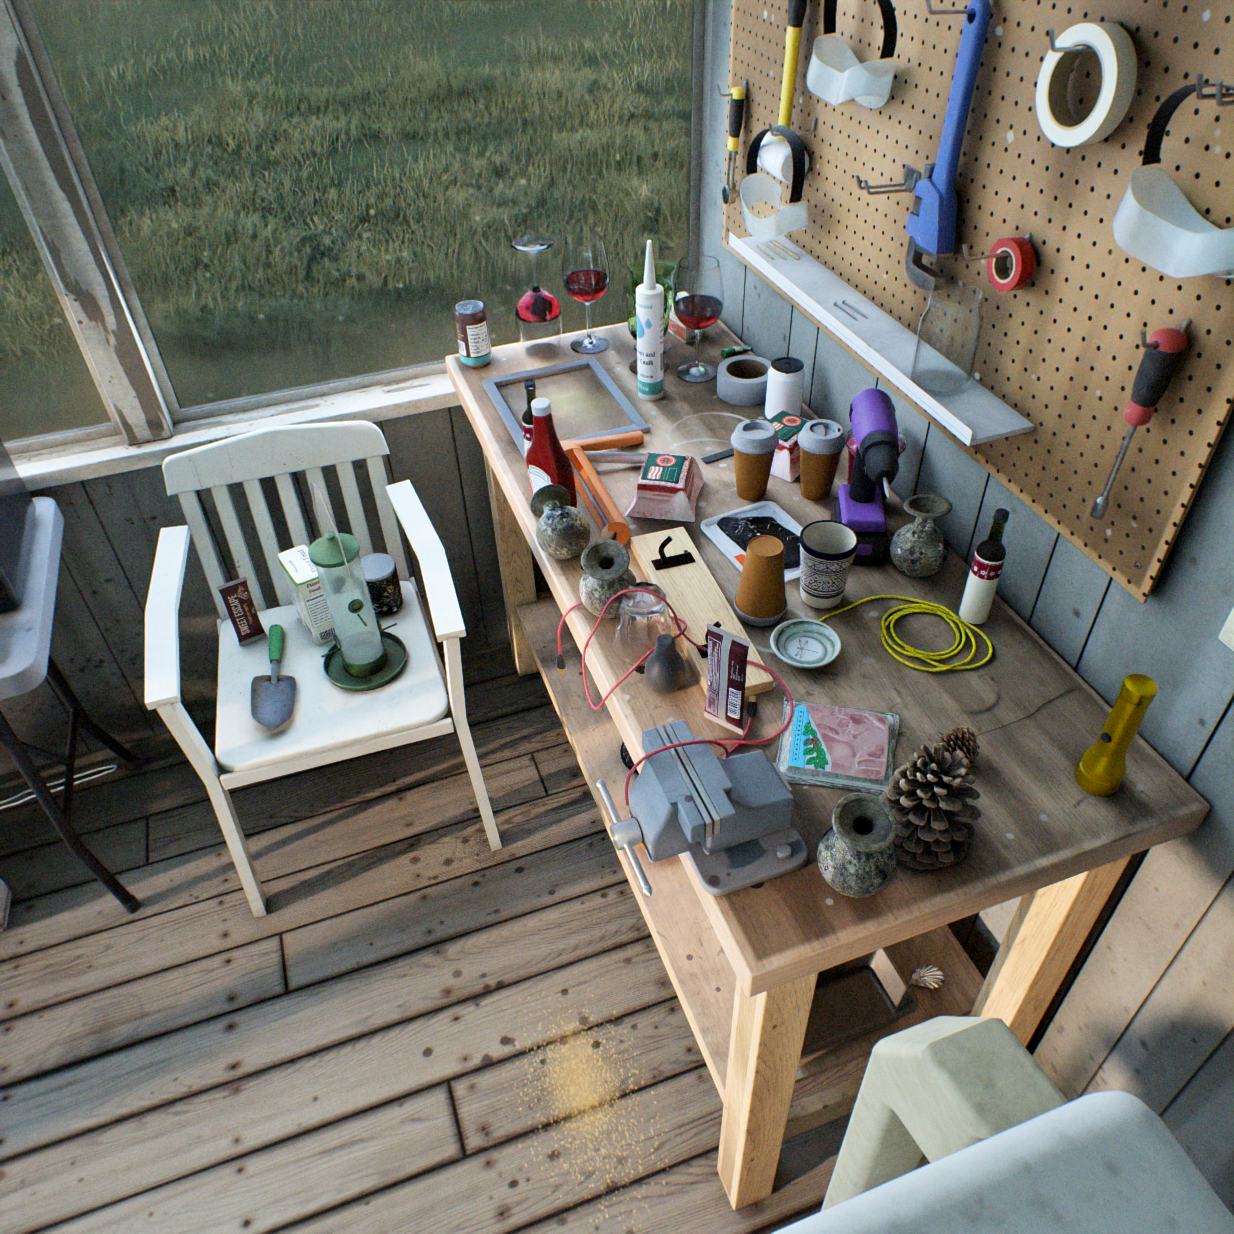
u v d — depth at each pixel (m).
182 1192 1.674
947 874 1.091
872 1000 1.637
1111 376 1.107
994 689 1.297
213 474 1.983
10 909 2.096
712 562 1.514
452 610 1.812
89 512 2.032
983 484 1.415
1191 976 1.261
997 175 1.199
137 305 1.886
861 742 1.224
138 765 2.374
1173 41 0.932
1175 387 1.028
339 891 2.107
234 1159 1.711
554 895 2.085
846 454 1.730
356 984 1.947
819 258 1.645
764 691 1.305
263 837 2.217
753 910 1.064
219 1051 1.854
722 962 1.698
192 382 2.018
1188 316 0.991
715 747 1.237
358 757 2.384
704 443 1.769
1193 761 1.166
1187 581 1.107
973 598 1.362
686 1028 1.863
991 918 1.696
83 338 1.837
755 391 1.845
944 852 1.067
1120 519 1.148
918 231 1.302
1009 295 1.231
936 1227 0.234
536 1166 1.689
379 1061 1.832
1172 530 1.079
